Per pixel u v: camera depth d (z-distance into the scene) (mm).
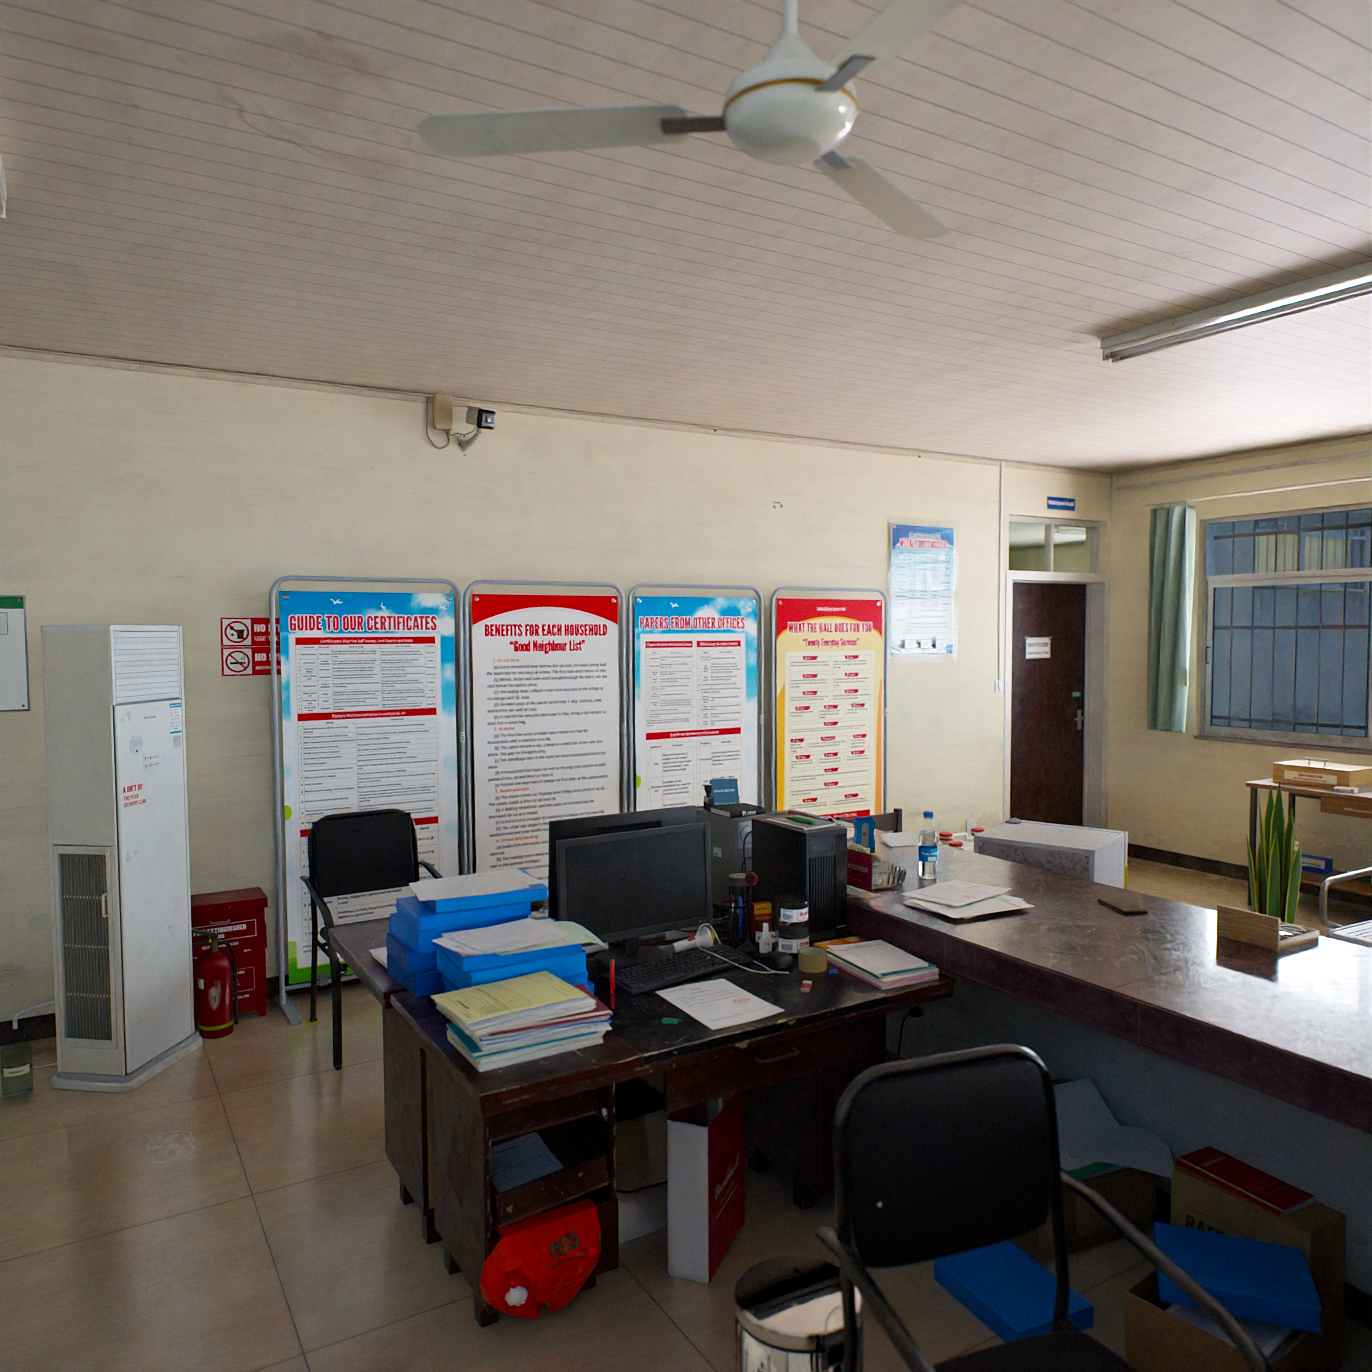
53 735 3797
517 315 3788
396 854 4615
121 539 4396
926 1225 1840
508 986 2428
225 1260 2784
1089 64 2126
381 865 4574
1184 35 2024
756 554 6080
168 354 4289
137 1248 2840
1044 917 2982
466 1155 2492
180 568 4517
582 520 5495
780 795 6049
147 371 4414
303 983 4702
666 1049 2326
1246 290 3552
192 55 2075
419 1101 2809
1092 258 3238
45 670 3789
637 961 2907
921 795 6841
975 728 7074
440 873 5014
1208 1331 2286
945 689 6913
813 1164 2926
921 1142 1848
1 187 2585
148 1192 3125
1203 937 2780
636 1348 2433
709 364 4498
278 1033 4363
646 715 5559
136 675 3879
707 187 2705
